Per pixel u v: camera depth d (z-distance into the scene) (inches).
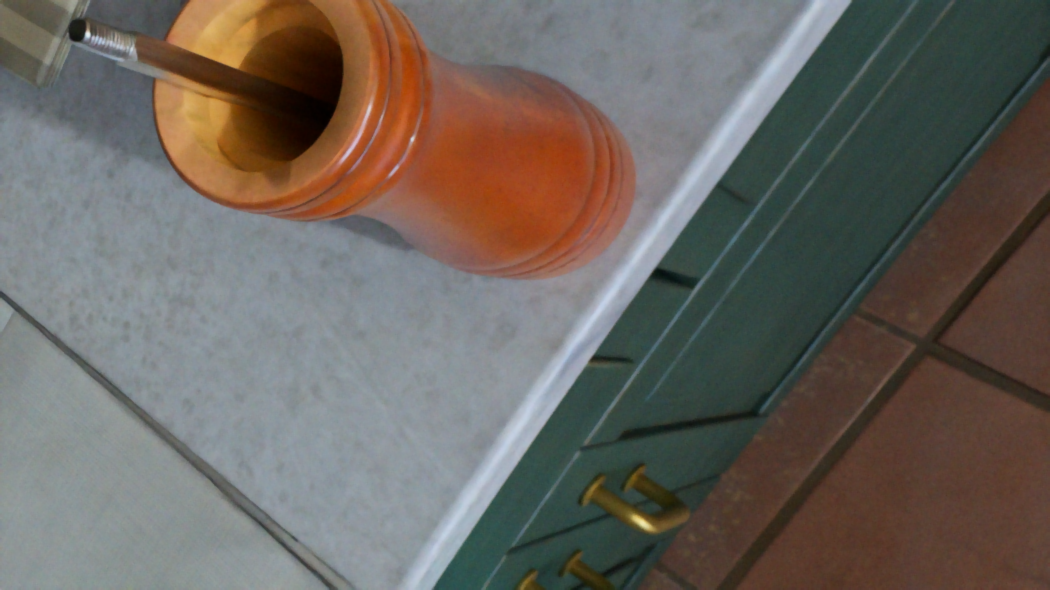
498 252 13.60
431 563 16.94
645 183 15.40
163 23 19.55
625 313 20.33
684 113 15.20
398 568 17.03
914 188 35.95
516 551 25.71
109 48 8.25
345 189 9.79
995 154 43.83
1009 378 43.40
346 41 9.19
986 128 38.86
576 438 22.51
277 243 18.25
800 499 46.54
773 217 24.15
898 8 20.25
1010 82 36.16
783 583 46.76
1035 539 42.96
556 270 15.18
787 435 46.77
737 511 47.60
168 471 18.99
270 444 18.21
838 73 20.08
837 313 40.69
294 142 11.32
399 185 10.50
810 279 32.83
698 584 48.27
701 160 15.10
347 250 17.60
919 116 29.40
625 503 26.85
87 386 19.97
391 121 9.36
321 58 11.01
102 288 20.08
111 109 20.09
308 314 17.92
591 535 31.35
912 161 32.74
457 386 16.63
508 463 16.78
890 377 45.17
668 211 15.30
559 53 16.04
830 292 36.91
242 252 18.59
